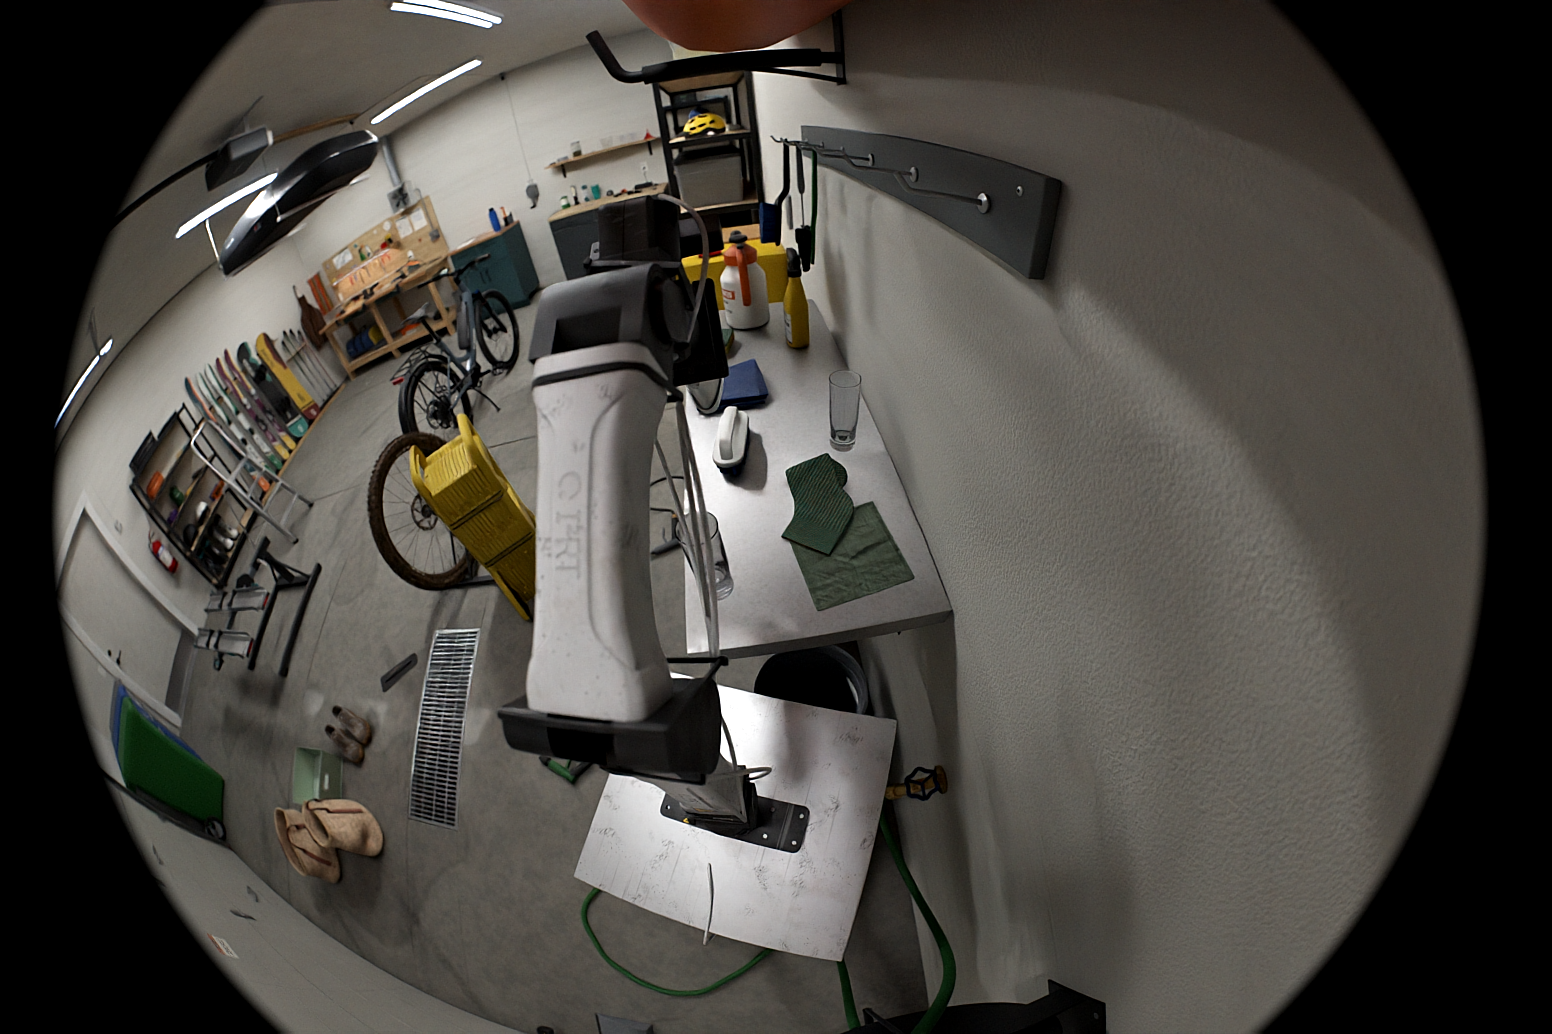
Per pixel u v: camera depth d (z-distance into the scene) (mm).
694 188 2007
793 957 845
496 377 3098
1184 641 196
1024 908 353
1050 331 304
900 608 633
